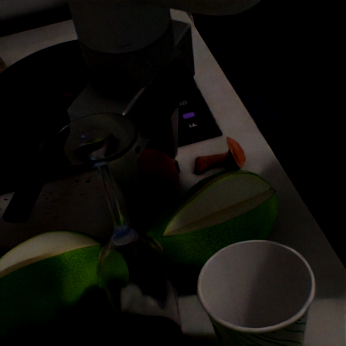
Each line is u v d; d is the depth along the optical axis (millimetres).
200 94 787
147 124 478
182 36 499
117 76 443
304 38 2669
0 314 480
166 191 594
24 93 863
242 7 364
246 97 2356
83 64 891
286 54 2585
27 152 752
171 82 487
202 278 405
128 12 397
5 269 489
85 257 498
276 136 2136
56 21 1125
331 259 536
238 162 643
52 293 483
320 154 2014
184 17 999
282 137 2129
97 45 424
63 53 884
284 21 2563
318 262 536
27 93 864
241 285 443
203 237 497
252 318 464
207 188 524
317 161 1988
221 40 2634
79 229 628
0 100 820
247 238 509
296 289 421
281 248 414
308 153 2029
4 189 699
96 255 503
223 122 736
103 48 423
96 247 509
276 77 2451
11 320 480
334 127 2117
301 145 2070
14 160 743
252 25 2549
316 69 2445
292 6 2948
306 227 573
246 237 508
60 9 1123
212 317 377
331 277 521
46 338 523
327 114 2186
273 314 458
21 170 723
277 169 648
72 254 497
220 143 703
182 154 699
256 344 378
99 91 467
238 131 716
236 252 425
